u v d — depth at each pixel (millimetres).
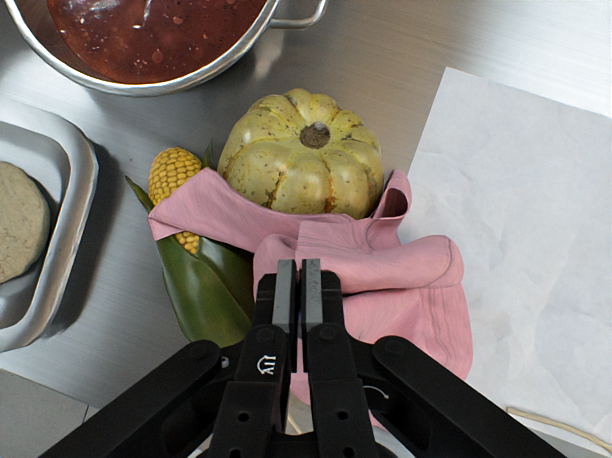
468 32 305
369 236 256
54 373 331
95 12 317
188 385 117
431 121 307
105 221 327
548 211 300
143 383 118
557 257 300
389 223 255
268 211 227
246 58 318
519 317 302
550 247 300
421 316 284
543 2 301
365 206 244
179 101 322
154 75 313
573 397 299
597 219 298
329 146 244
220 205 245
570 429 296
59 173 329
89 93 328
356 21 311
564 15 300
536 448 99
